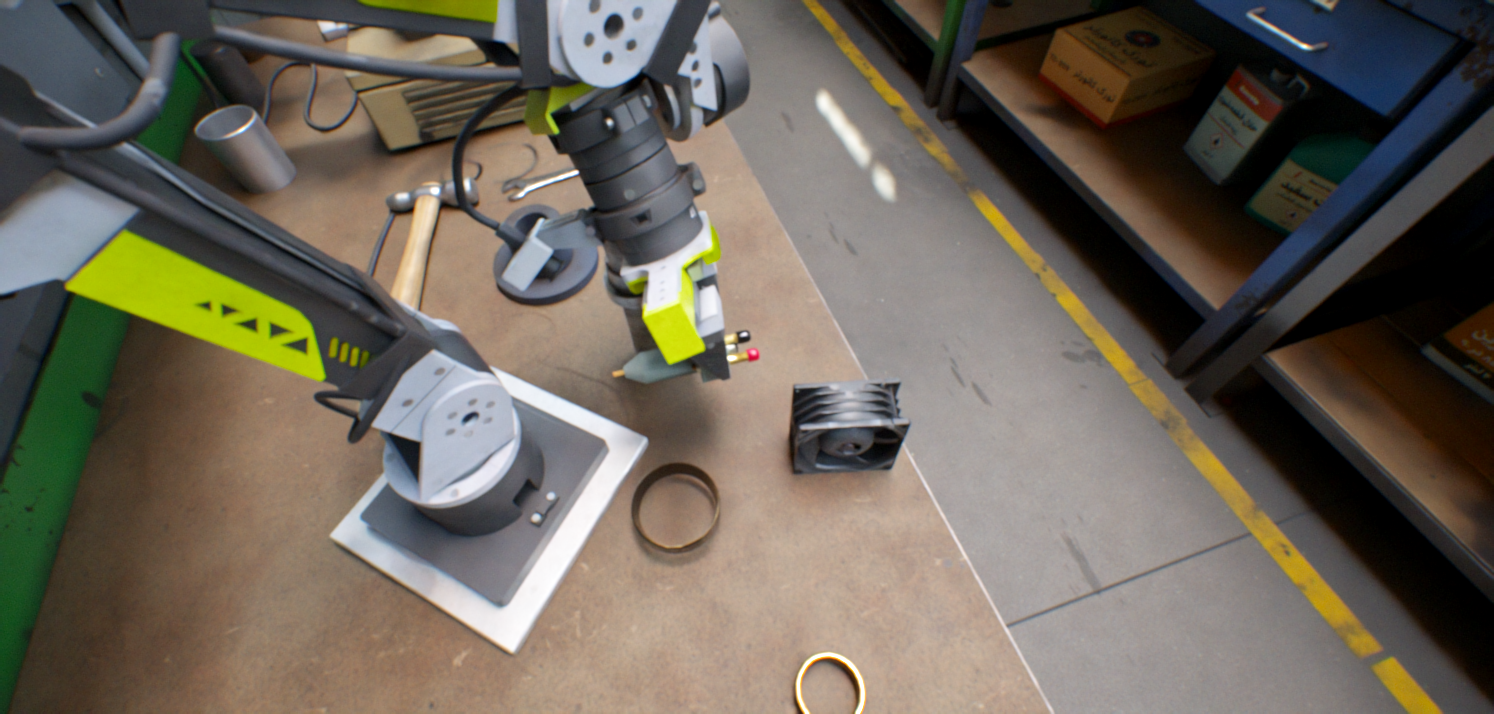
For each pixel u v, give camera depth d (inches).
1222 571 49.48
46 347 21.93
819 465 19.57
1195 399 57.99
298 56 8.02
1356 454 46.09
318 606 18.29
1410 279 58.05
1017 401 59.37
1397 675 44.69
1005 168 78.47
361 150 31.19
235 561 19.24
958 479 55.27
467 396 14.45
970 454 56.56
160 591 18.84
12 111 7.12
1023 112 70.97
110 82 27.23
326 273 12.40
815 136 84.61
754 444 20.42
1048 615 48.43
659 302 12.89
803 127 85.93
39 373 21.05
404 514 18.67
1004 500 53.91
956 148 81.31
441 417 14.30
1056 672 46.17
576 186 28.53
